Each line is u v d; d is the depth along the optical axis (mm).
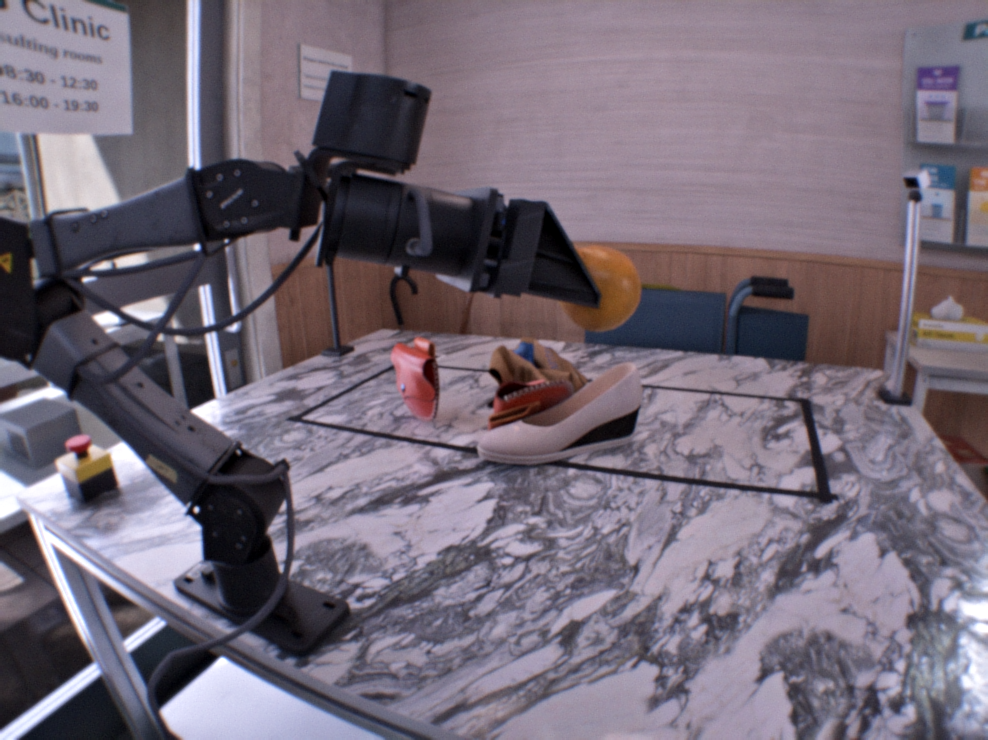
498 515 647
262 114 1307
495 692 393
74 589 698
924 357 1122
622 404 788
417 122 361
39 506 628
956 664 349
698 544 566
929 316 1232
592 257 440
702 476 709
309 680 410
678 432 846
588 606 487
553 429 763
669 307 1458
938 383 1079
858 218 1350
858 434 789
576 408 835
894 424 812
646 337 1487
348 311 1751
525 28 1556
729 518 608
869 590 450
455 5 1611
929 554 483
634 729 347
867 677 352
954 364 1062
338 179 361
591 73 1530
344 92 345
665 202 1566
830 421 847
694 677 389
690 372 1125
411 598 506
